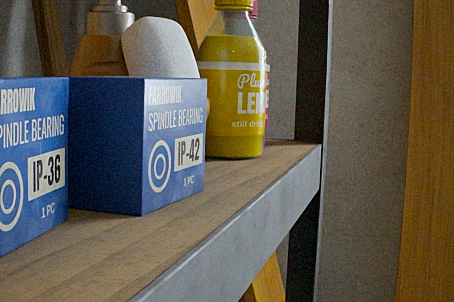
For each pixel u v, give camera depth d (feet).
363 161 4.823
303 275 2.622
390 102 4.727
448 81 4.219
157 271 0.836
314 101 2.533
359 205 4.866
